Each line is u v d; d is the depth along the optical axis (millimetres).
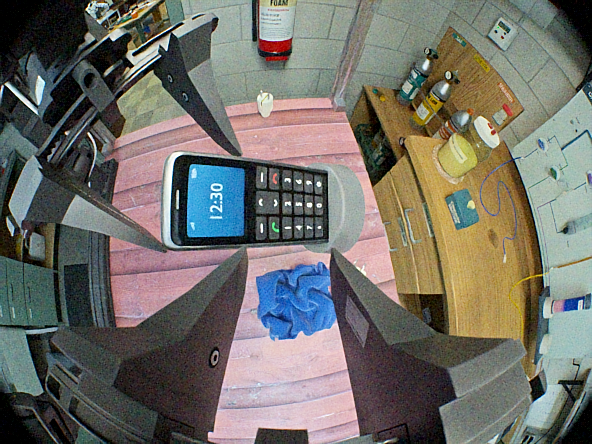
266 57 690
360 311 61
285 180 134
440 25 576
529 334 401
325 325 359
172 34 57
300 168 141
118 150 432
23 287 482
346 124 508
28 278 566
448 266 448
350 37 318
